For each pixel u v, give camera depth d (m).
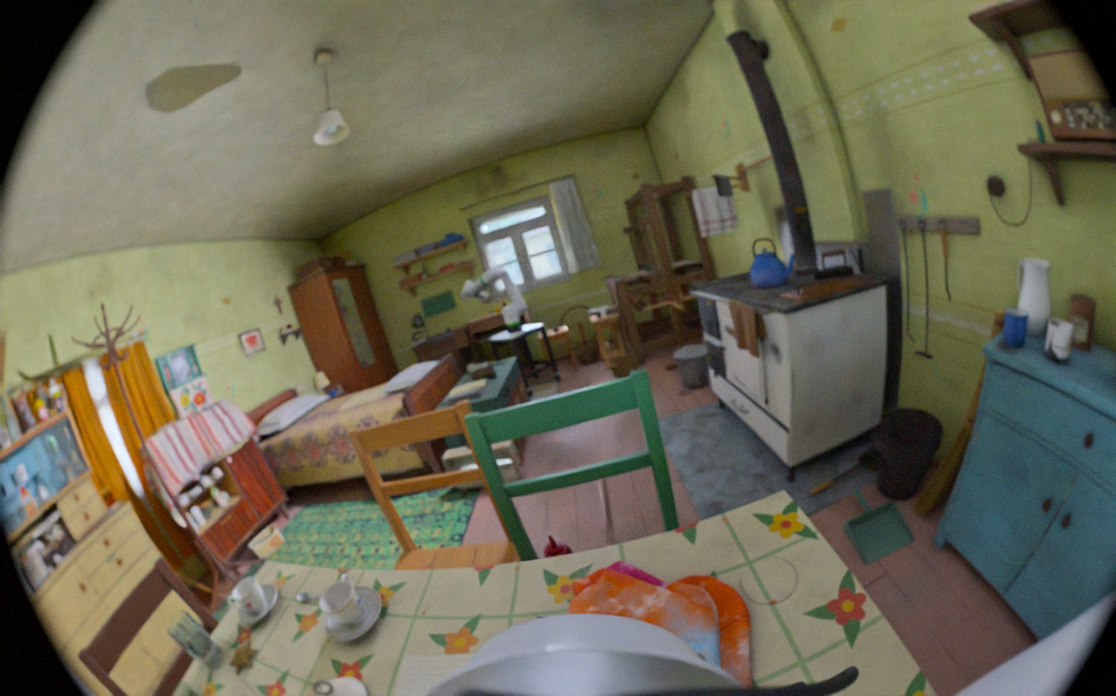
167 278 1.369
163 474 0.922
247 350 2.279
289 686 0.189
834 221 1.216
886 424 0.977
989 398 0.426
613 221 3.776
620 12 1.290
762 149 1.635
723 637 0.234
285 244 2.976
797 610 0.229
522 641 0.069
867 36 0.550
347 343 3.192
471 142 2.794
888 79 0.595
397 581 0.403
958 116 0.398
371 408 2.098
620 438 2.071
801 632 0.204
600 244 3.849
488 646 0.072
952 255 0.665
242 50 0.540
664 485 0.711
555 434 2.354
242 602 0.278
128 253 0.925
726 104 1.760
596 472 0.713
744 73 1.143
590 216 3.756
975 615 0.281
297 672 0.216
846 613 0.196
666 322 3.671
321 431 1.950
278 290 2.822
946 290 0.711
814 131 1.083
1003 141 0.272
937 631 0.347
